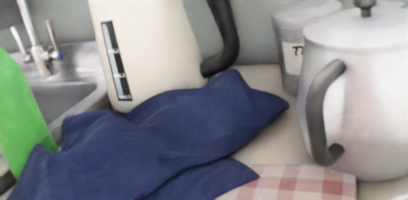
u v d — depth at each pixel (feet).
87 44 2.506
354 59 0.876
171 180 1.112
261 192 1.006
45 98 2.565
